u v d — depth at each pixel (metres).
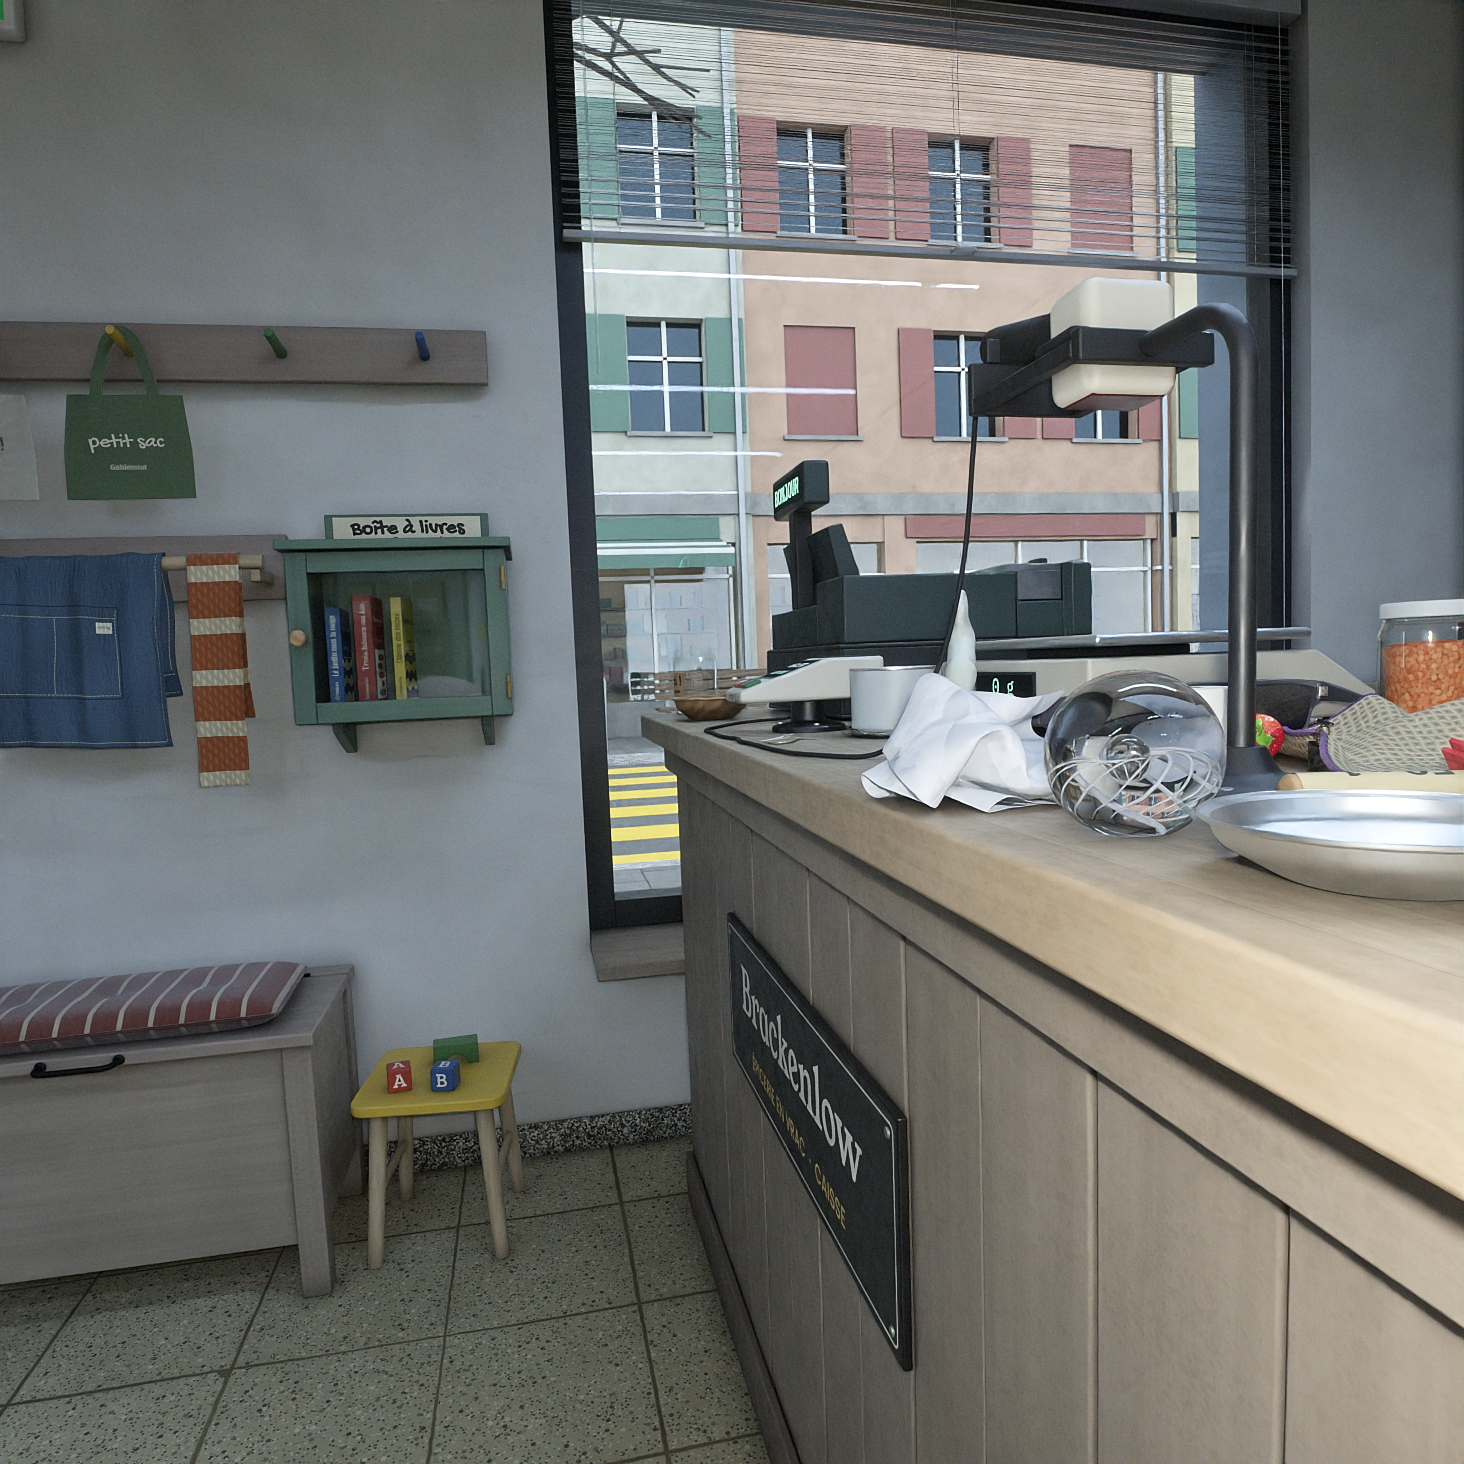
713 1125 1.566
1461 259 2.319
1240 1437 0.370
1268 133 2.256
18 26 1.651
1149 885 0.347
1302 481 2.299
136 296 1.745
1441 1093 0.213
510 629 1.922
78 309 1.727
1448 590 2.376
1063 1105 0.487
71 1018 1.484
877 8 2.108
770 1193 1.181
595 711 2.027
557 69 1.923
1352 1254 0.312
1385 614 0.812
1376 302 2.278
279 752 1.849
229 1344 1.454
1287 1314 0.348
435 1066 1.661
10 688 1.613
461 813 1.927
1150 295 0.594
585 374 1.975
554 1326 1.472
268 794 1.850
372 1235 1.630
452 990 1.947
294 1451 1.245
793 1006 0.979
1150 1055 0.383
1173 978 0.304
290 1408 1.320
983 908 0.433
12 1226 1.469
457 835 1.928
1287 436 2.321
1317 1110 0.248
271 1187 1.544
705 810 1.475
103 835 1.796
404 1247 1.692
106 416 1.669
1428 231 2.295
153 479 1.690
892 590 1.334
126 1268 1.654
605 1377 1.361
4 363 1.673
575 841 1.977
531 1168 1.949
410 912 1.920
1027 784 0.516
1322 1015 0.245
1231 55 2.432
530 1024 1.984
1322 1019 0.245
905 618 1.340
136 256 1.740
